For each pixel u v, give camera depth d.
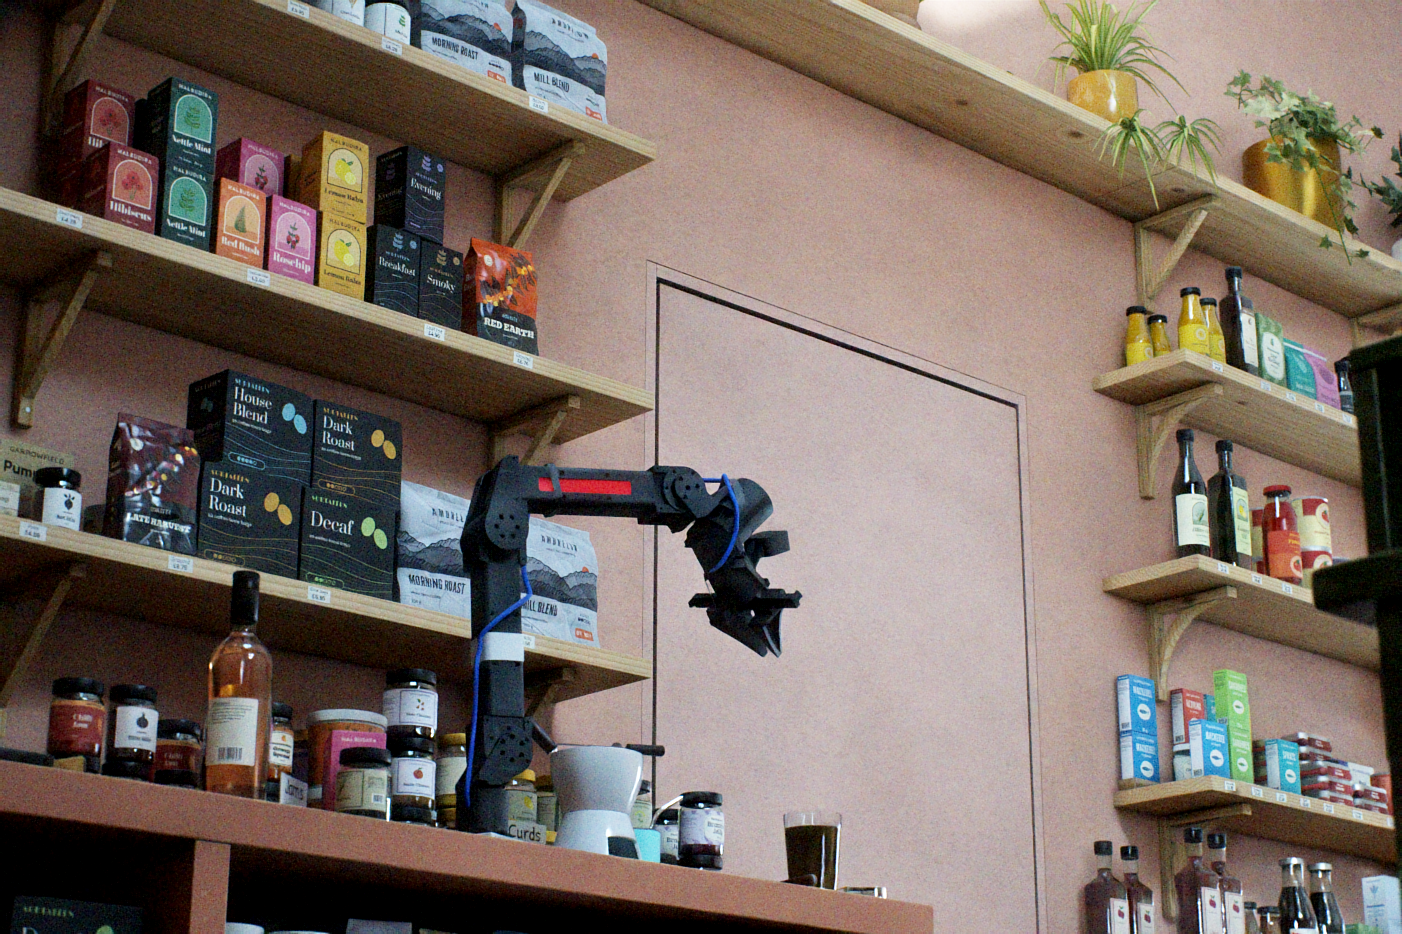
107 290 3.272
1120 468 4.819
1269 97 5.514
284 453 3.264
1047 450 4.678
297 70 3.554
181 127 3.263
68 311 3.177
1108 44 4.769
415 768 3.147
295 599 3.185
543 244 3.928
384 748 2.868
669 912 3.026
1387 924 4.602
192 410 3.262
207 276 3.227
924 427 4.453
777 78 4.403
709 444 4.075
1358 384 1.692
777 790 3.996
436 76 3.570
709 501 3.131
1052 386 4.734
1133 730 4.588
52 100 3.343
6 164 3.304
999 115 4.595
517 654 2.970
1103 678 4.631
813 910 3.141
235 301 3.306
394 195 3.507
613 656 3.528
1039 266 4.795
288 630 3.326
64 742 2.845
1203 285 5.163
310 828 2.666
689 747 3.889
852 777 4.120
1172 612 4.743
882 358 4.429
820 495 4.227
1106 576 4.710
